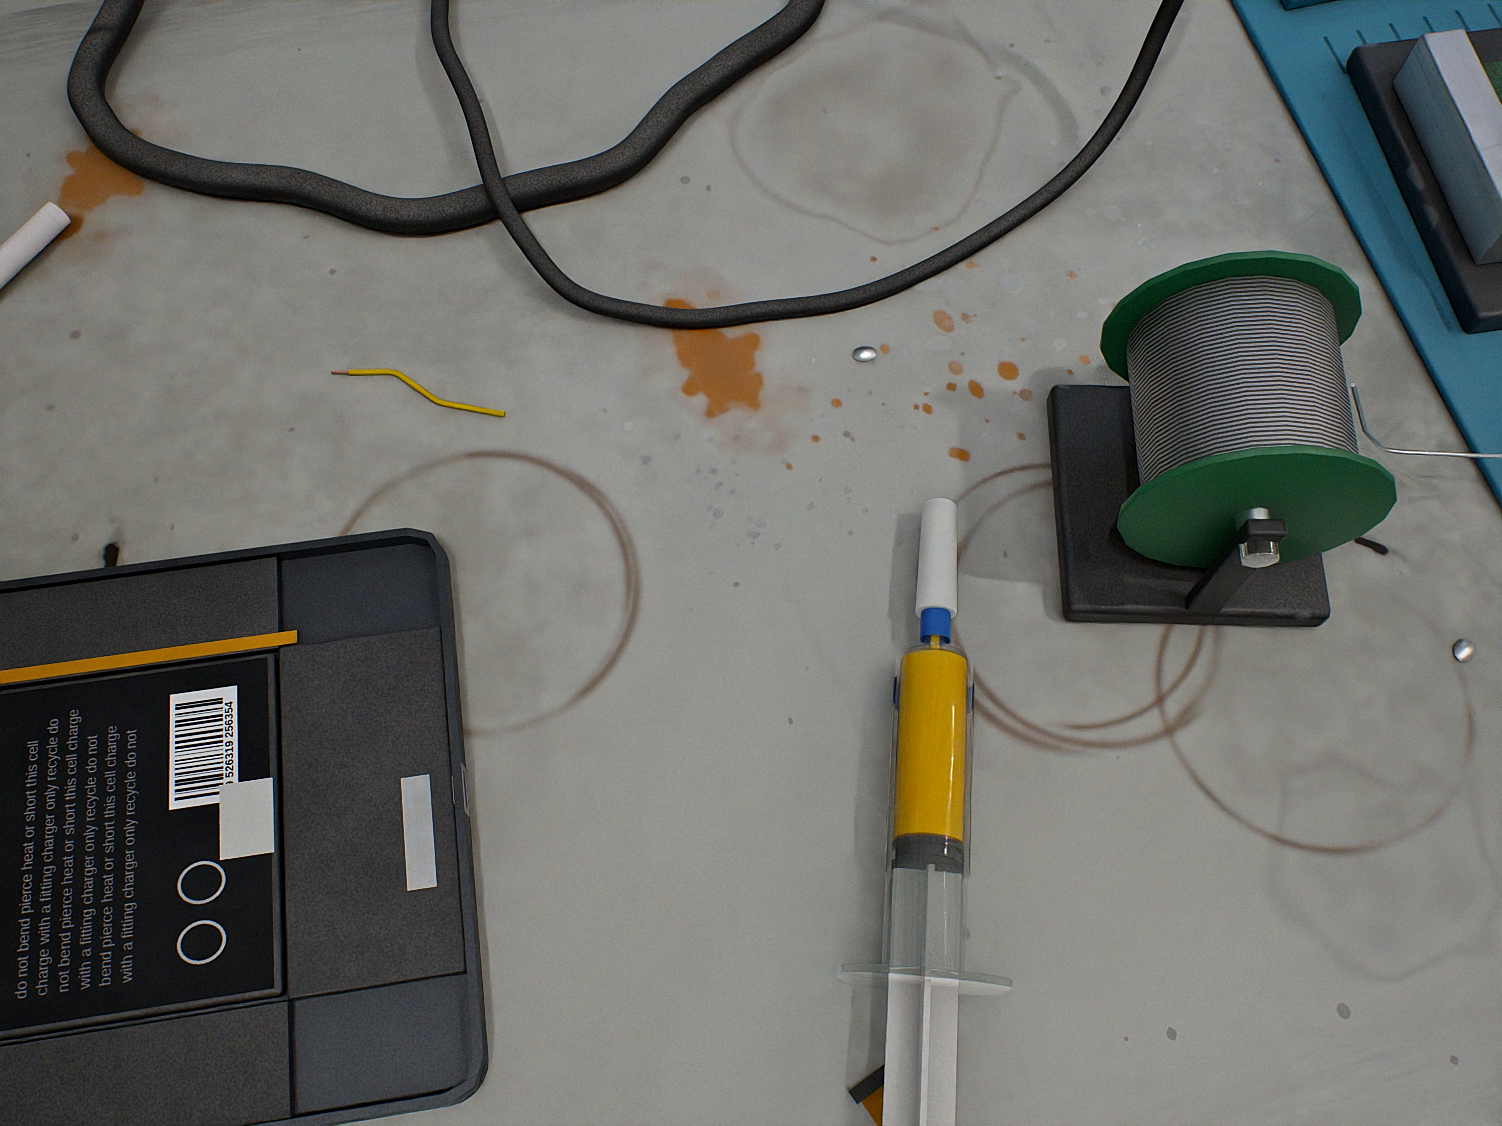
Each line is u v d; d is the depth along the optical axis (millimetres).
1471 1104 281
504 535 328
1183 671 318
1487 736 313
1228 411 273
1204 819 304
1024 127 380
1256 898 297
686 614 321
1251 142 379
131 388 342
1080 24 395
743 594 323
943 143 377
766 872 298
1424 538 332
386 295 354
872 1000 287
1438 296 356
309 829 294
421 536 320
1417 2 397
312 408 341
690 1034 284
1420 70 360
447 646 309
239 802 295
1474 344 351
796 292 357
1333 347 283
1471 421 342
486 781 304
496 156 373
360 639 311
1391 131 369
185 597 315
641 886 296
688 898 295
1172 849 301
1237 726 313
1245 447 268
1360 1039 286
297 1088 276
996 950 292
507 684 313
